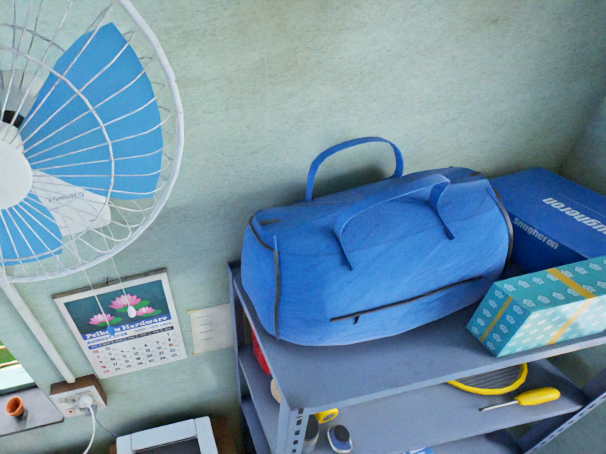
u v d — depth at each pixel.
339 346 0.659
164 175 0.700
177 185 0.719
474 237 0.578
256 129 0.669
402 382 0.592
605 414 0.880
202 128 0.651
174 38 0.552
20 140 0.373
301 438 0.653
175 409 1.317
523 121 0.751
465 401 0.855
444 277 0.585
